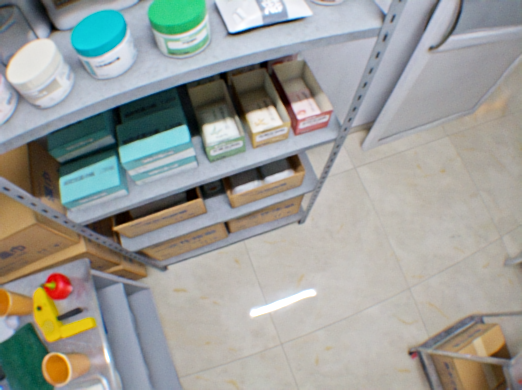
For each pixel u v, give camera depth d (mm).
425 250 1800
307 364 1575
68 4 481
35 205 649
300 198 1509
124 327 1203
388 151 2029
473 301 1686
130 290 1489
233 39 514
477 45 1271
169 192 869
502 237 1830
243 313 1668
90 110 478
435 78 1447
